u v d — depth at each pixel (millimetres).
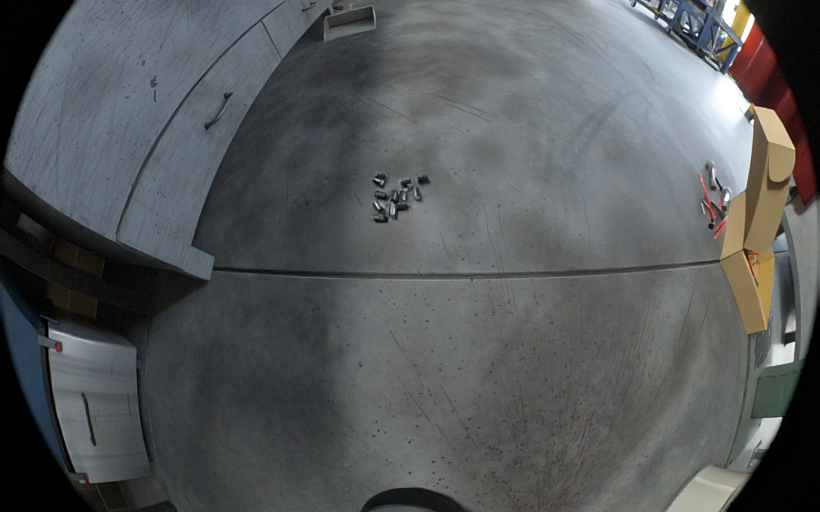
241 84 486
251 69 508
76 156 112
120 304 339
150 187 286
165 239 330
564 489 234
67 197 107
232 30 394
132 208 248
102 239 216
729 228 303
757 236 154
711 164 365
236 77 461
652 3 1523
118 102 171
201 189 421
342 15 838
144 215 277
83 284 221
